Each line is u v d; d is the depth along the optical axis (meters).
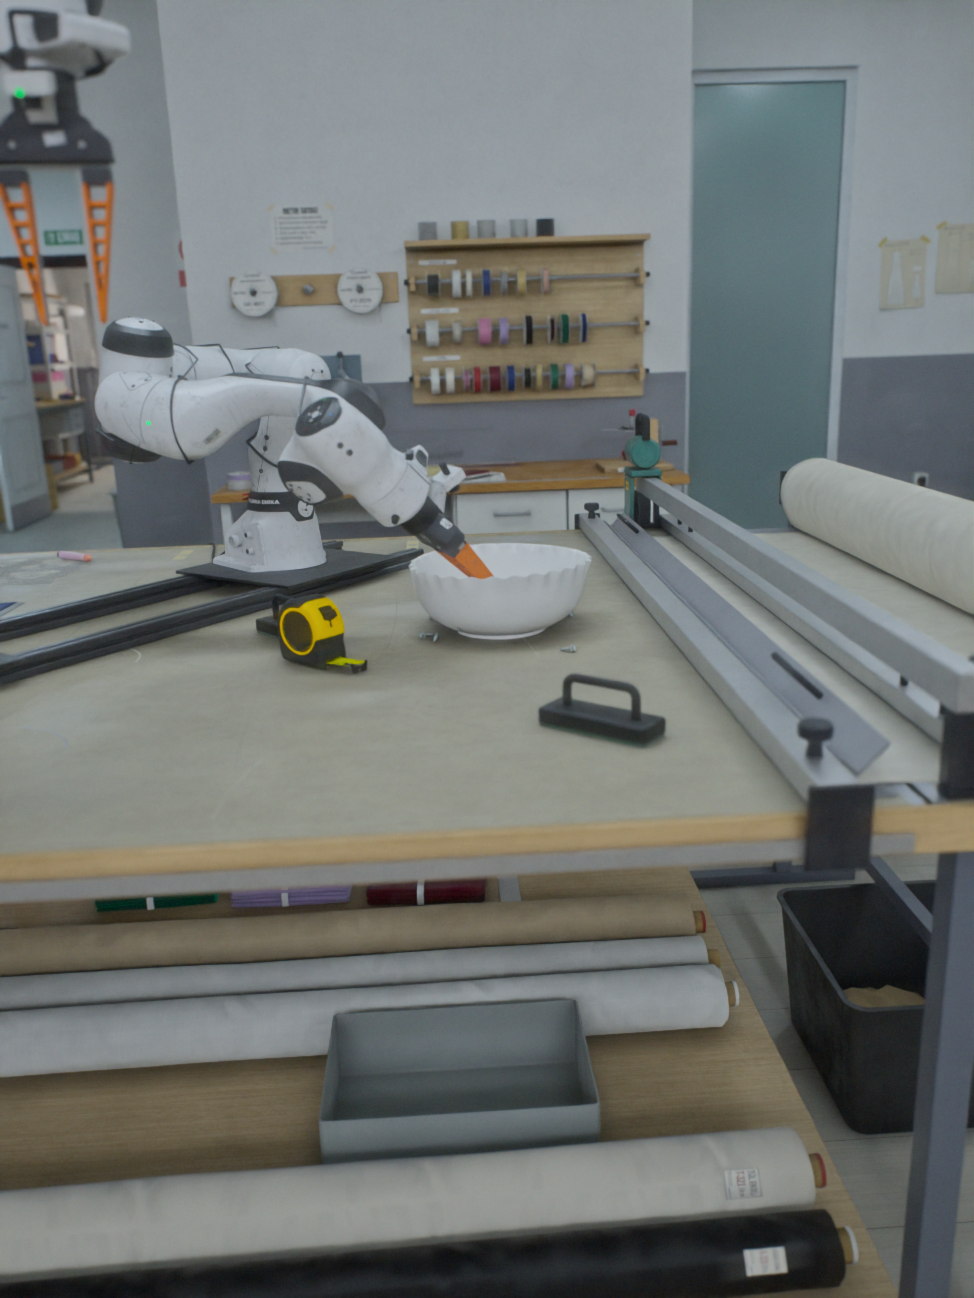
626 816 0.998
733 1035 1.874
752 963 2.373
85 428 11.728
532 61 3.611
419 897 2.336
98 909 2.363
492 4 3.558
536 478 3.477
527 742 1.191
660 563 1.960
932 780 1.052
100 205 0.977
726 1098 1.720
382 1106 1.724
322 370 1.872
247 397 1.532
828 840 0.976
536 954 1.969
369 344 3.835
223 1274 1.316
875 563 1.939
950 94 4.769
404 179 3.692
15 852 0.969
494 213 3.737
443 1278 1.310
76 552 2.446
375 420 1.488
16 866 0.960
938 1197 1.177
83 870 0.964
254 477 1.964
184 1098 1.764
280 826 1.003
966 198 4.893
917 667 1.053
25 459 8.985
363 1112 1.712
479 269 3.768
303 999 1.838
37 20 0.890
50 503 9.775
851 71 4.722
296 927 2.051
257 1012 1.817
